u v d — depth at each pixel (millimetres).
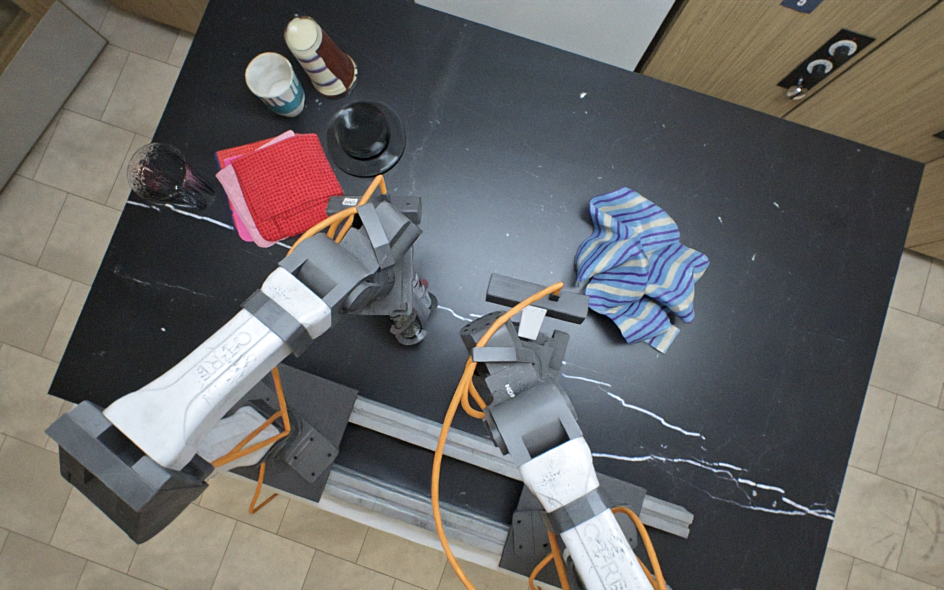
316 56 777
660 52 1145
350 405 798
